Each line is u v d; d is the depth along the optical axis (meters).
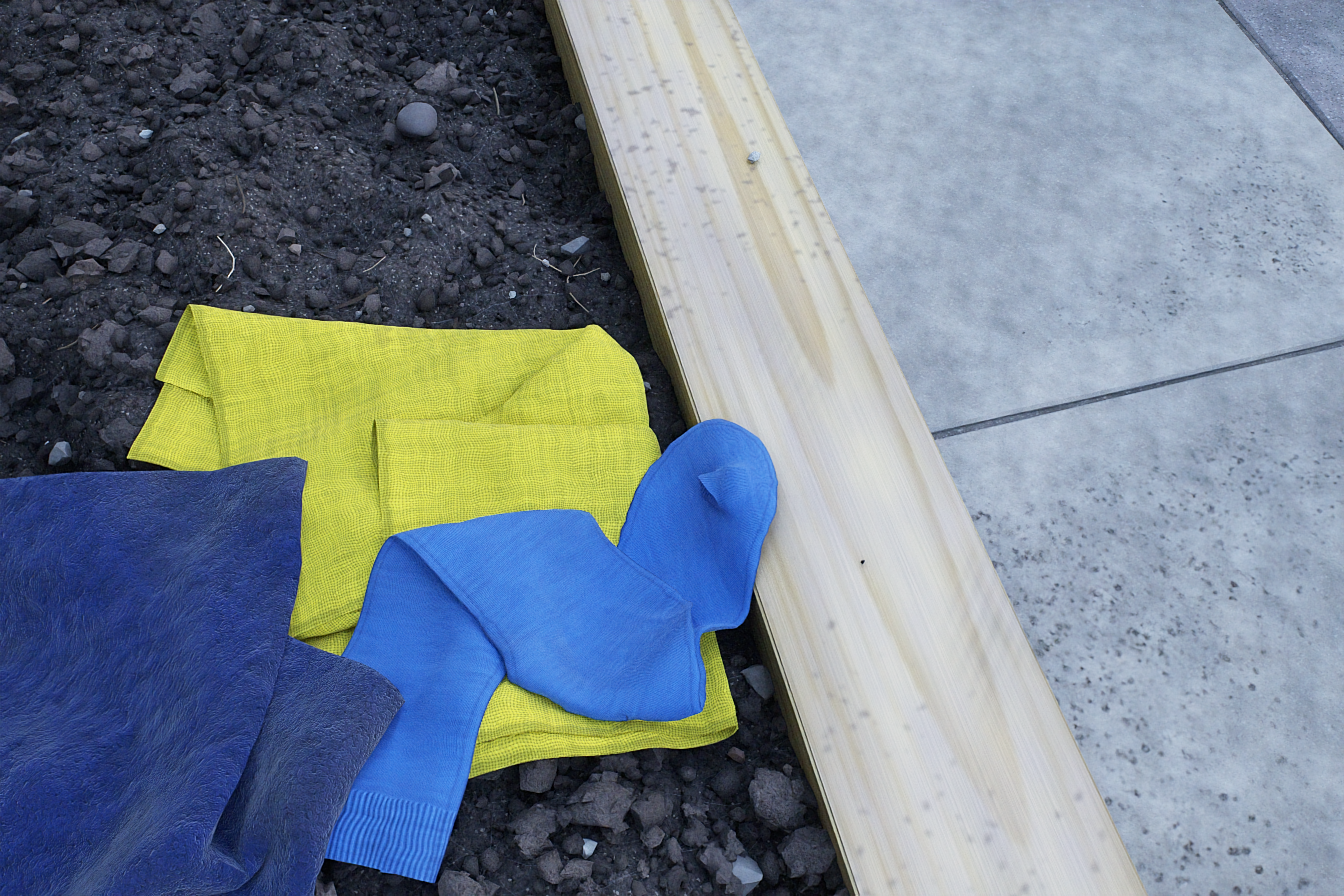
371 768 0.455
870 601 0.486
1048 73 1.395
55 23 0.728
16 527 0.519
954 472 1.085
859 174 1.306
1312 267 1.217
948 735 0.454
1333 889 0.875
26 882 0.445
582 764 0.466
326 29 0.730
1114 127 1.340
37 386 0.594
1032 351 1.162
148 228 0.636
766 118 0.653
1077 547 1.039
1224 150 1.316
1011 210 1.270
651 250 0.599
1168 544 1.039
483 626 0.482
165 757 0.461
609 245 0.668
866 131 1.344
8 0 0.744
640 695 0.463
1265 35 1.427
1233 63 1.399
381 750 0.460
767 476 0.512
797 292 0.581
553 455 0.536
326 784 0.436
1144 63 1.402
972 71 1.399
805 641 0.477
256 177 0.643
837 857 0.439
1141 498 1.066
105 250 0.630
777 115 0.654
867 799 0.441
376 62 0.750
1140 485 1.074
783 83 1.394
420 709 0.464
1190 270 1.218
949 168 1.308
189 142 0.668
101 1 0.744
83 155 0.671
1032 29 1.441
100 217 0.651
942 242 1.246
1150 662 0.978
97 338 0.577
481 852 0.447
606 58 0.684
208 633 0.487
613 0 0.714
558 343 0.586
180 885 0.422
